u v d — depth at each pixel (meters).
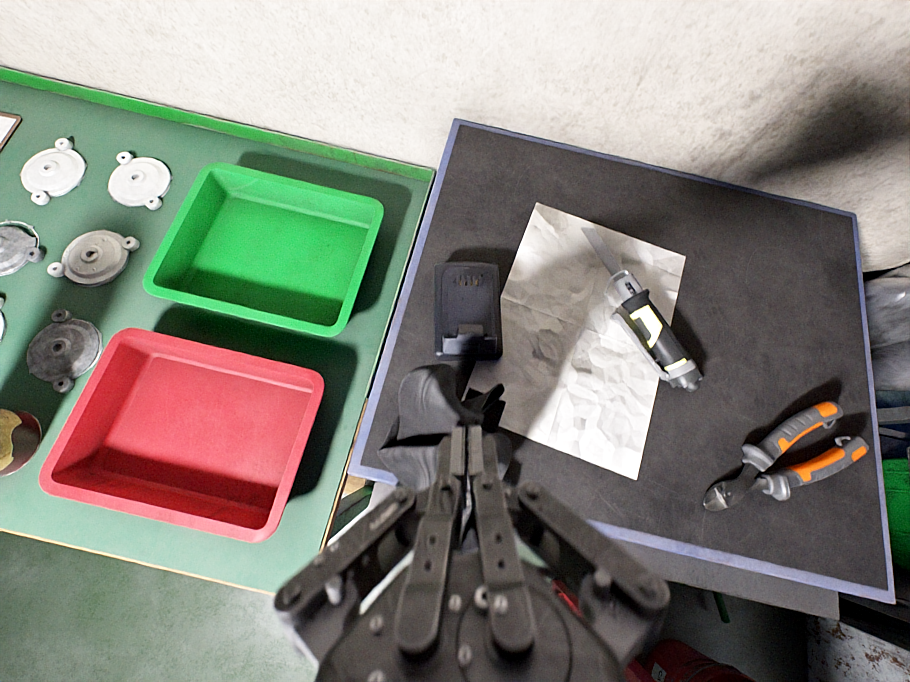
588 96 0.442
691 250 0.470
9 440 0.450
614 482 0.384
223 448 0.495
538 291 0.439
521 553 1.265
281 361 0.536
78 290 0.545
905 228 0.518
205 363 0.521
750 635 1.242
